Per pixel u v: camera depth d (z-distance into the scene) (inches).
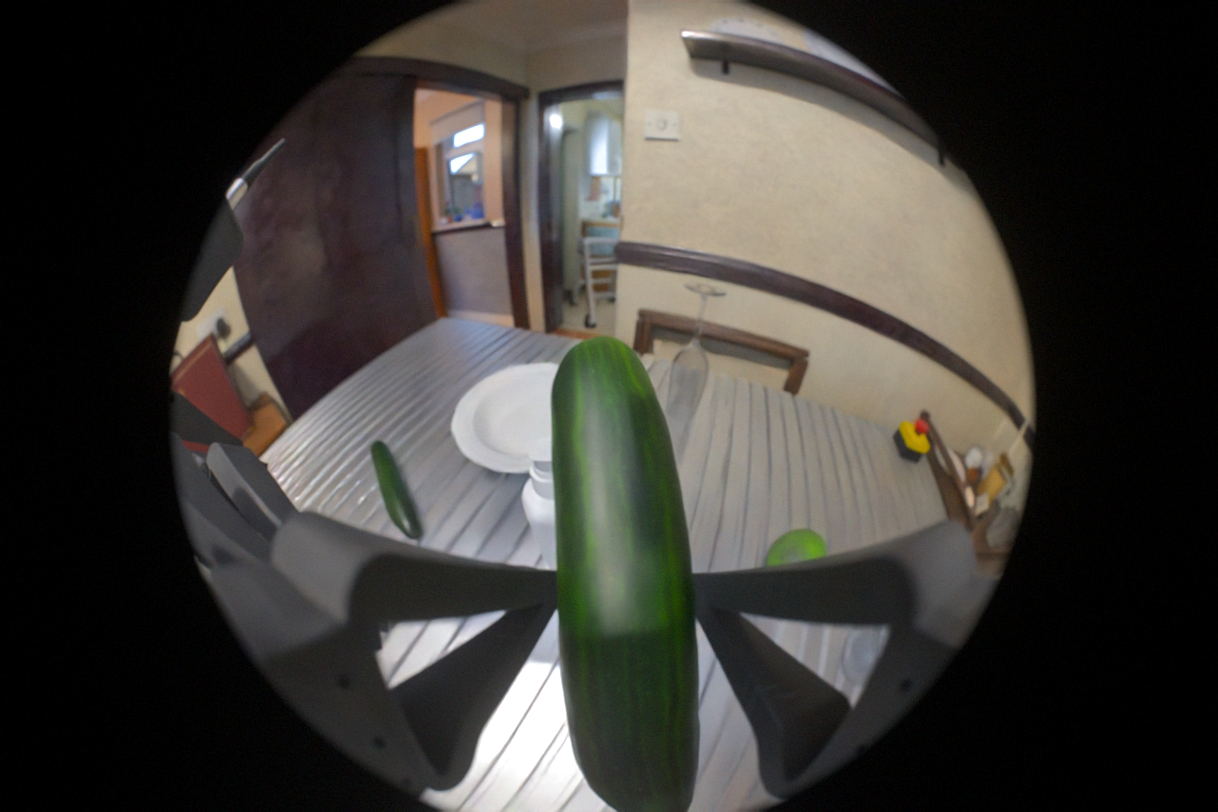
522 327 94.01
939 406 20.16
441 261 93.69
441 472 14.85
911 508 11.64
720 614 2.32
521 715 6.11
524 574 2.25
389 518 12.17
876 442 16.85
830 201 16.47
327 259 27.32
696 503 14.11
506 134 53.50
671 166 20.76
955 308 13.53
